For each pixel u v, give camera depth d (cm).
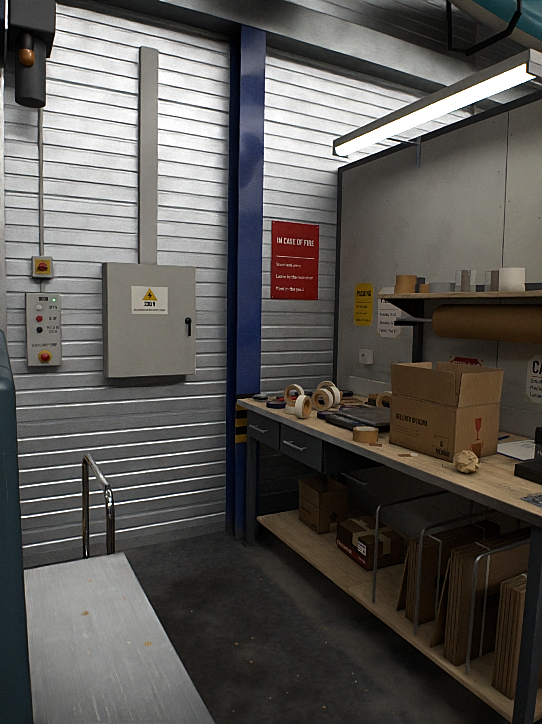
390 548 255.7
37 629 100.4
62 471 287.7
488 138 244.0
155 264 288.4
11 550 39.0
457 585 181.2
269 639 225.8
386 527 270.0
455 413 183.3
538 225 223.0
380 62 340.9
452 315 234.0
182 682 87.1
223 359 326.9
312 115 339.7
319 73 339.2
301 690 194.6
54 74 266.2
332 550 273.8
